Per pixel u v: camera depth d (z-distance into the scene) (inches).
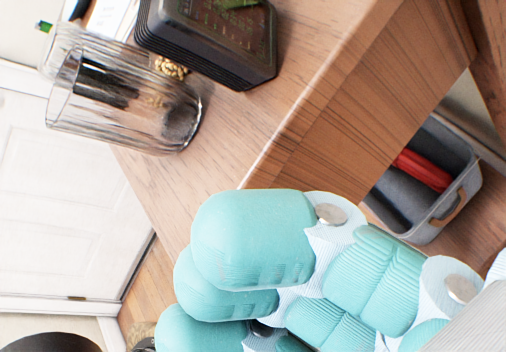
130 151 13.41
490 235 23.22
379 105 9.60
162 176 11.60
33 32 34.64
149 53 12.91
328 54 6.80
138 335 15.80
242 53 7.13
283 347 3.53
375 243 2.33
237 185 9.01
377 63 8.33
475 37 8.43
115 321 81.63
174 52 7.04
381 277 2.31
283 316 3.34
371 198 29.34
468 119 22.69
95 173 55.23
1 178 48.34
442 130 21.99
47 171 51.10
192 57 7.23
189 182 10.50
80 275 70.51
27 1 31.90
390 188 29.35
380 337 2.88
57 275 67.70
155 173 11.93
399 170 28.56
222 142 9.44
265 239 2.35
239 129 8.96
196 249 2.49
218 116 9.58
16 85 38.24
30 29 34.24
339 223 2.41
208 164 9.87
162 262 69.03
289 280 2.59
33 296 68.49
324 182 11.45
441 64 8.96
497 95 10.60
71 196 56.63
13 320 67.73
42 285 67.64
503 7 7.43
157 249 70.45
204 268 2.50
